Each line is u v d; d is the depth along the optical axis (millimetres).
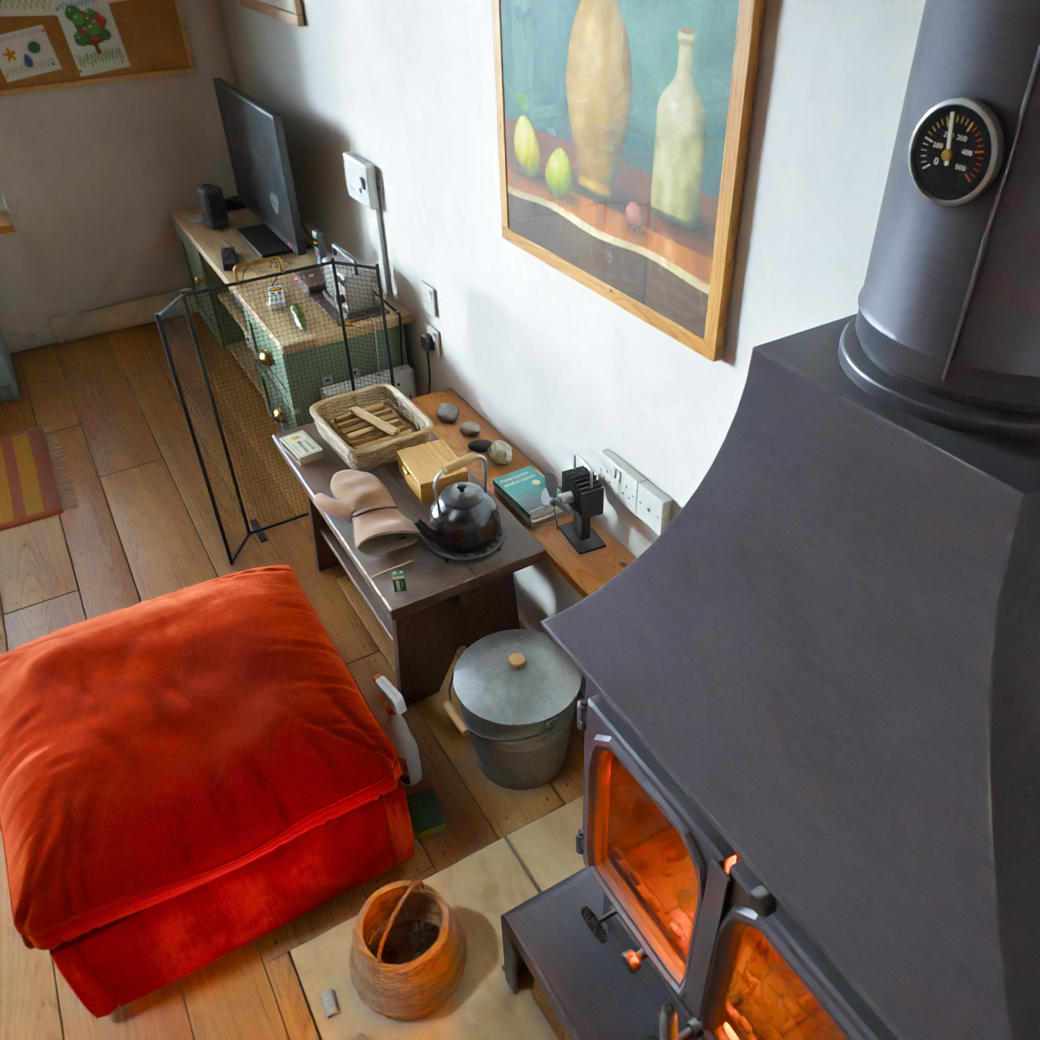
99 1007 1506
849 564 692
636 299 1615
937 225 567
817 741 756
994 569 582
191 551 2631
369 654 2269
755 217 1312
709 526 829
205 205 3333
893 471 632
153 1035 1541
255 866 1523
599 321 1790
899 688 674
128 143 3575
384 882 1759
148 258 3840
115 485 2926
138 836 1389
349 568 2313
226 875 1499
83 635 1671
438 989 1504
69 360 3688
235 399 3375
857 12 1056
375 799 1571
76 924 1363
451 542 1881
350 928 1678
